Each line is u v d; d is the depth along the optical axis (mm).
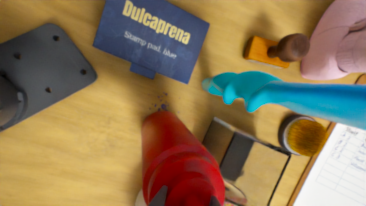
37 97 252
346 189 375
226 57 304
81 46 263
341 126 357
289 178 356
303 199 361
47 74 251
